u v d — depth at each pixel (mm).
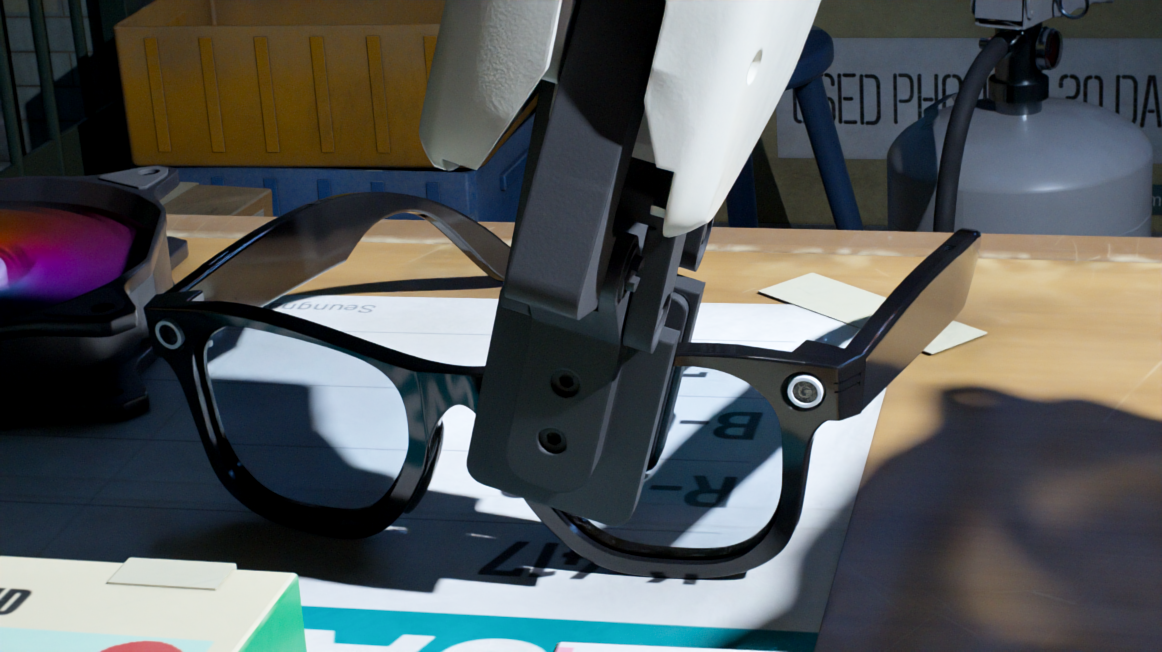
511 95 352
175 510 484
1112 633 411
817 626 419
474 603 436
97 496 493
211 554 463
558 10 345
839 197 2811
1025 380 519
